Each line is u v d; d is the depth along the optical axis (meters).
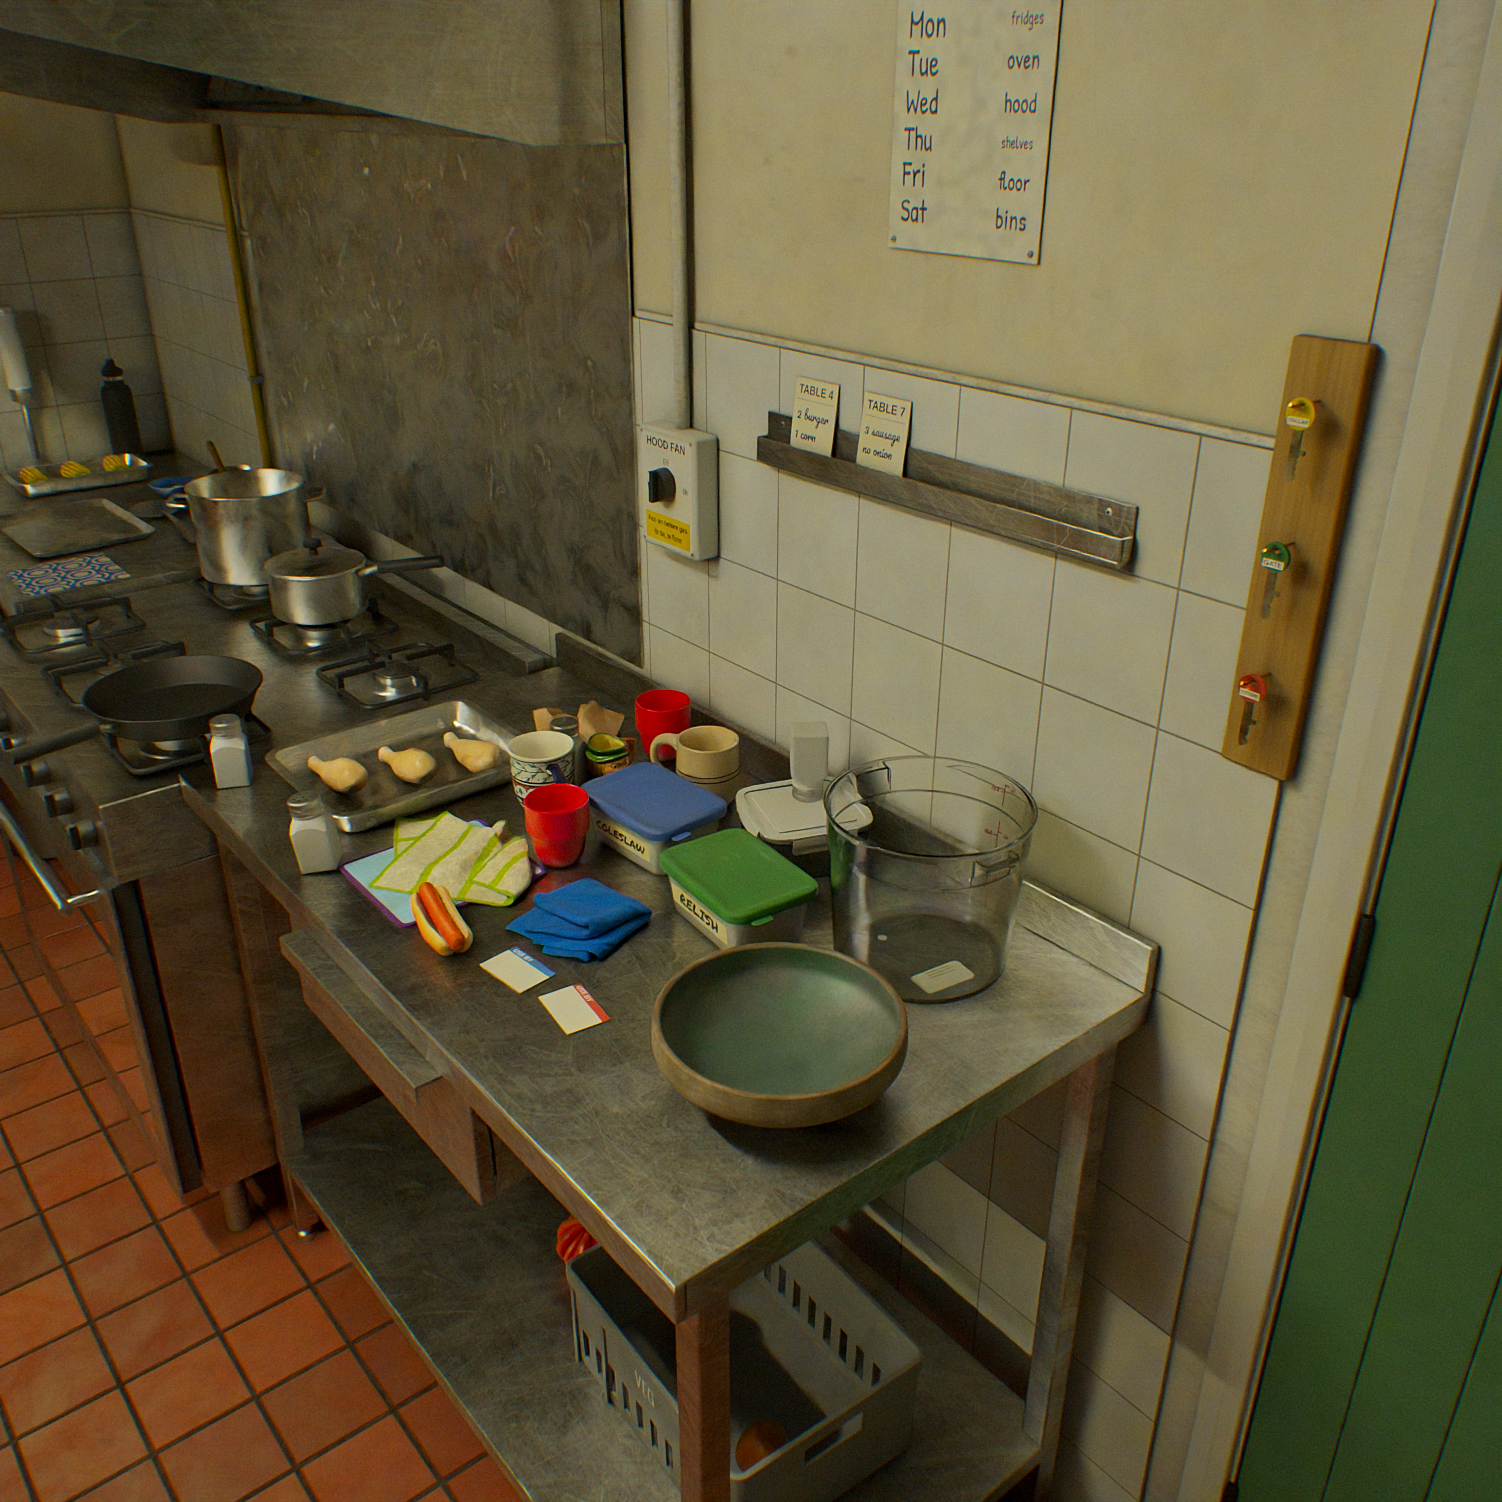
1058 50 1.267
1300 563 1.206
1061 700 1.477
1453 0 1.003
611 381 1.969
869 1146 1.267
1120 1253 1.648
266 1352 2.134
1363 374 1.116
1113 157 1.254
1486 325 1.037
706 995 1.405
